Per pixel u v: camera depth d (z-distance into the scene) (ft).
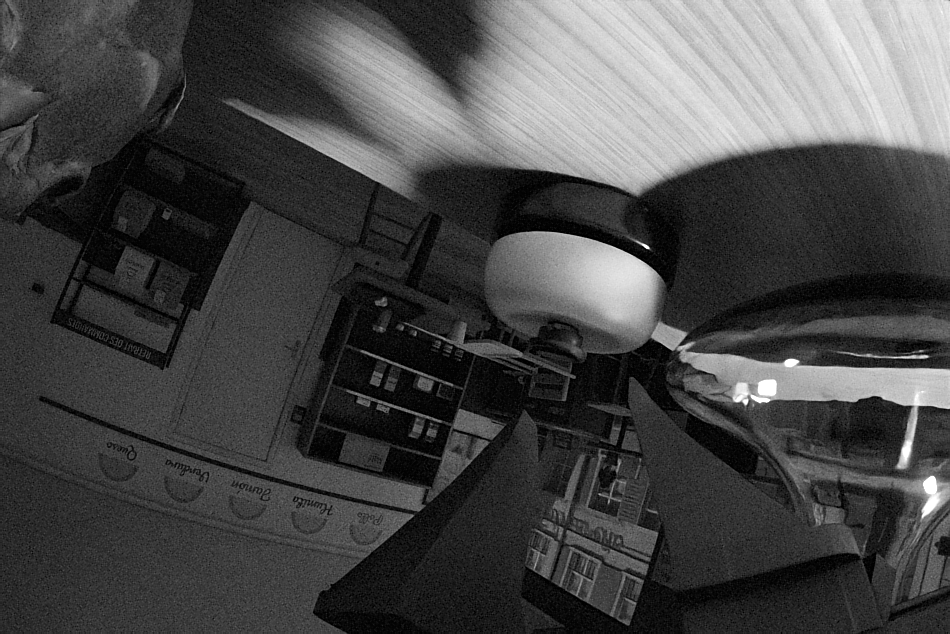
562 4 0.314
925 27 0.201
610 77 0.374
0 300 7.650
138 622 5.121
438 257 11.511
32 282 8.151
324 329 12.392
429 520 0.340
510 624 0.352
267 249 11.658
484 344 7.426
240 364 11.121
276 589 8.408
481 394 15.052
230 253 11.058
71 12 0.176
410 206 9.048
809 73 0.286
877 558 0.177
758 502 0.209
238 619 6.625
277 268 11.793
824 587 0.165
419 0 0.345
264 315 11.546
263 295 11.555
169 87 0.315
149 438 9.611
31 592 4.230
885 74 0.252
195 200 10.547
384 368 12.344
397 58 0.425
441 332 7.517
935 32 0.200
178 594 6.474
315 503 11.874
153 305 9.905
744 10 0.262
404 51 0.413
